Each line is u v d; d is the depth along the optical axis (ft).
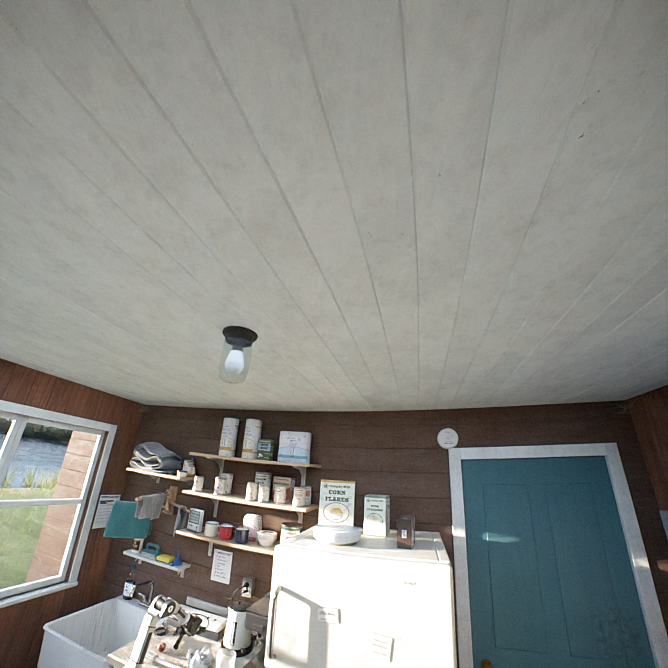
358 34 0.827
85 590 5.867
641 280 1.806
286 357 3.645
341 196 1.456
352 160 1.263
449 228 1.590
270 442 6.317
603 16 0.706
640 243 1.505
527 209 1.403
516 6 0.720
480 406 5.766
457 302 2.283
